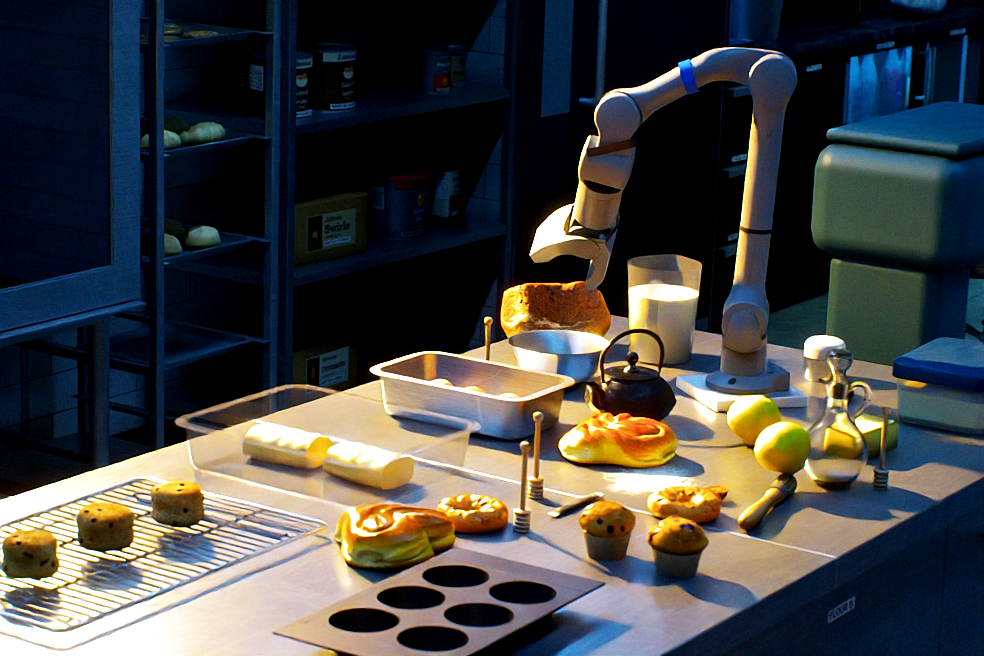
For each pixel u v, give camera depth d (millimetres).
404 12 6700
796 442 3068
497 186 6620
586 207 3538
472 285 6727
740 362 3505
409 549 2751
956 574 3248
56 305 4706
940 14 8856
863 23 8484
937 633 3225
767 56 3419
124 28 4740
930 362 3424
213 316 6330
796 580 2775
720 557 2843
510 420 3270
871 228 3869
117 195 4799
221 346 5438
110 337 5411
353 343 6248
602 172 3474
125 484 2998
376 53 6728
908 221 3829
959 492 3132
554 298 3743
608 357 3753
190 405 6081
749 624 2691
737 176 7660
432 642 2505
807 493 3098
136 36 4772
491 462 3188
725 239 7660
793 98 7890
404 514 2820
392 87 6432
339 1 6557
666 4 5984
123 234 4831
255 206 5982
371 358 6594
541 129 5609
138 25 4772
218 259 6020
